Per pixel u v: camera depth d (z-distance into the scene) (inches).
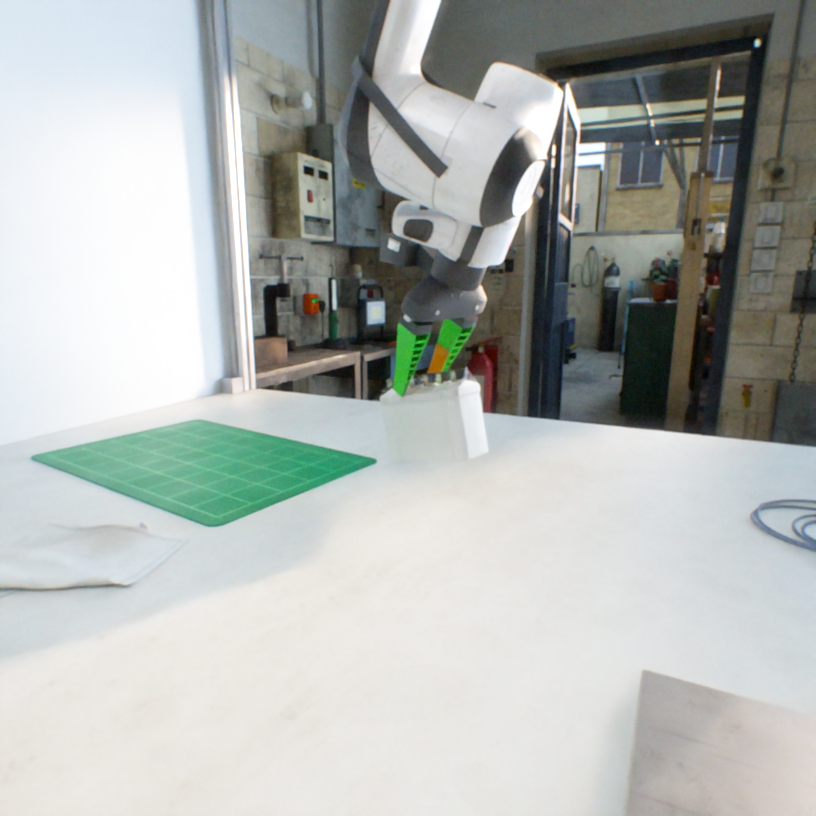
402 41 18.59
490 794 12.55
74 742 13.98
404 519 26.54
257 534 25.00
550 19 101.30
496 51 105.98
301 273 96.82
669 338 172.16
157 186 46.74
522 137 19.28
